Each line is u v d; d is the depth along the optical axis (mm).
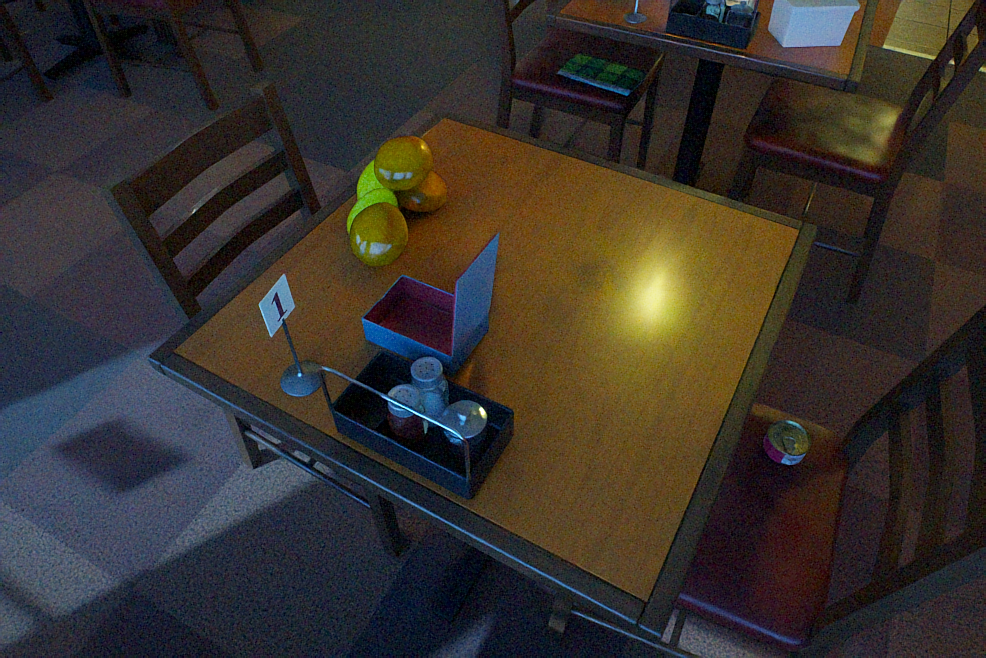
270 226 1367
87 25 3011
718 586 1009
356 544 1533
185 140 1147
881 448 1708
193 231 1207
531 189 1189
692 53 1587
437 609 1404
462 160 1248
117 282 2102
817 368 1884
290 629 1405
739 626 983
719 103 2851
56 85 2951
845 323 2001
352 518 1576
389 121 2736
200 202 1216
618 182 1205
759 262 1066
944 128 2745
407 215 1139
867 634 1400
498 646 1386
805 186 2459
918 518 1578
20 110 2809
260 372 912
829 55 1550
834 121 1900
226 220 2309
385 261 1030
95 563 1494
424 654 1374
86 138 2658
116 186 1043
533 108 2809
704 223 1130
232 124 1221
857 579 1480
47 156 2574
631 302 1005
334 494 1617
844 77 1478
